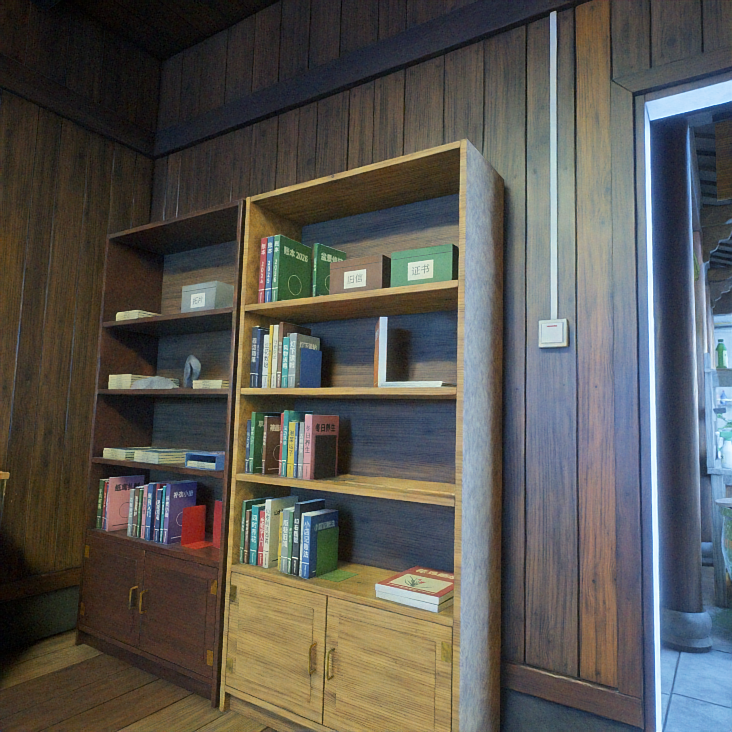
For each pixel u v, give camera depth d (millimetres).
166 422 2719
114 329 2614
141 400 2724
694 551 2631
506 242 1890
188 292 2286
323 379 2211
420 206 2042
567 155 1805
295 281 2137
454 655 1488
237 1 2646
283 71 2569
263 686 1837
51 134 2593
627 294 1643
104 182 2810
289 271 2109
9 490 2400
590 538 1655
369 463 2055
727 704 2090
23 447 2453
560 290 1775
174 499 2273
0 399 2380
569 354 1740
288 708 1772
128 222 2916
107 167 2826
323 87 2381
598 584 1631
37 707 1920
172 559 2143
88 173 2740
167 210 2953
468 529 1550
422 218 2032
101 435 2546
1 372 2387
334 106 2378
